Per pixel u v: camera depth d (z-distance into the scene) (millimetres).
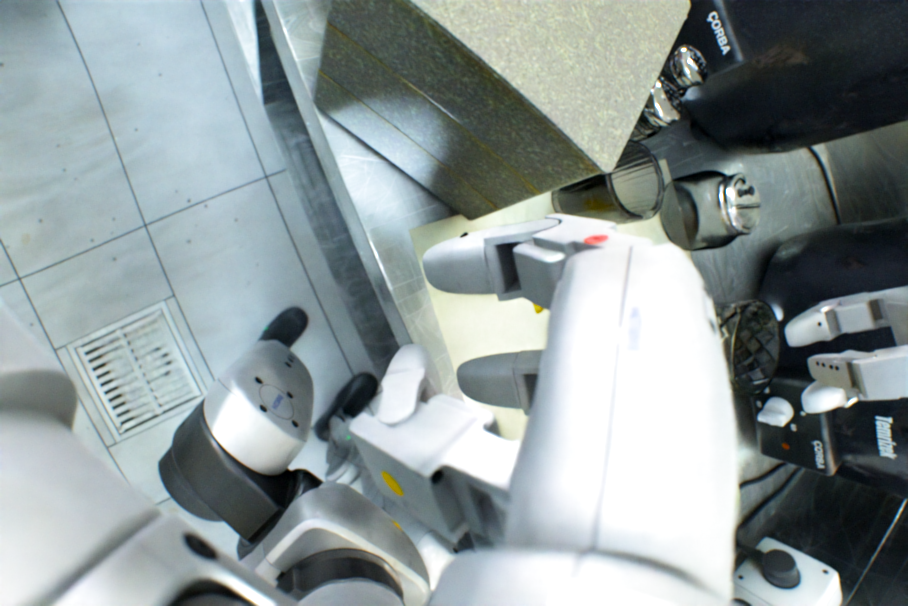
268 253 940
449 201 304
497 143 207
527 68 165
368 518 293
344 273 843
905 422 299
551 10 171
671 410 61
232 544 892
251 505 277
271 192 941
